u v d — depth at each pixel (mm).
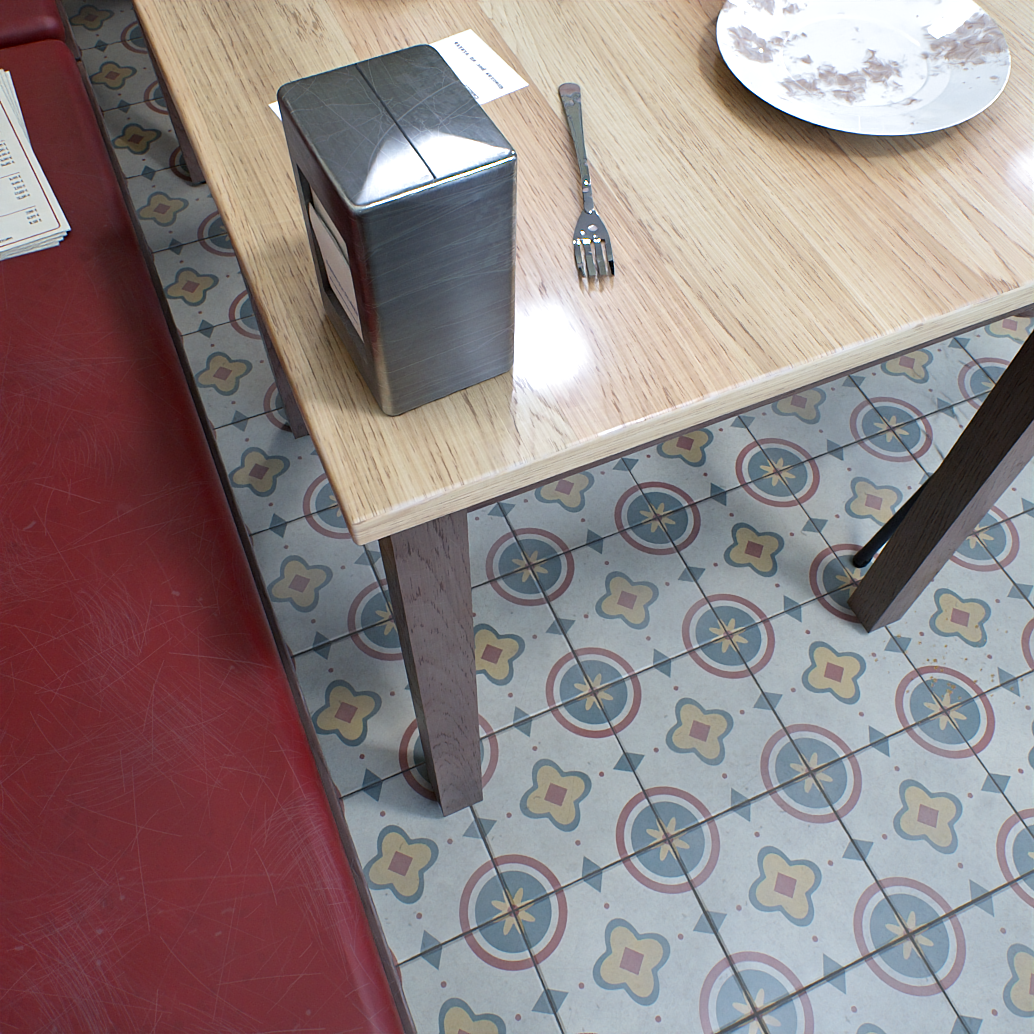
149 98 1861
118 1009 624
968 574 1352
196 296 1600
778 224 642
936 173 670
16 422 863
